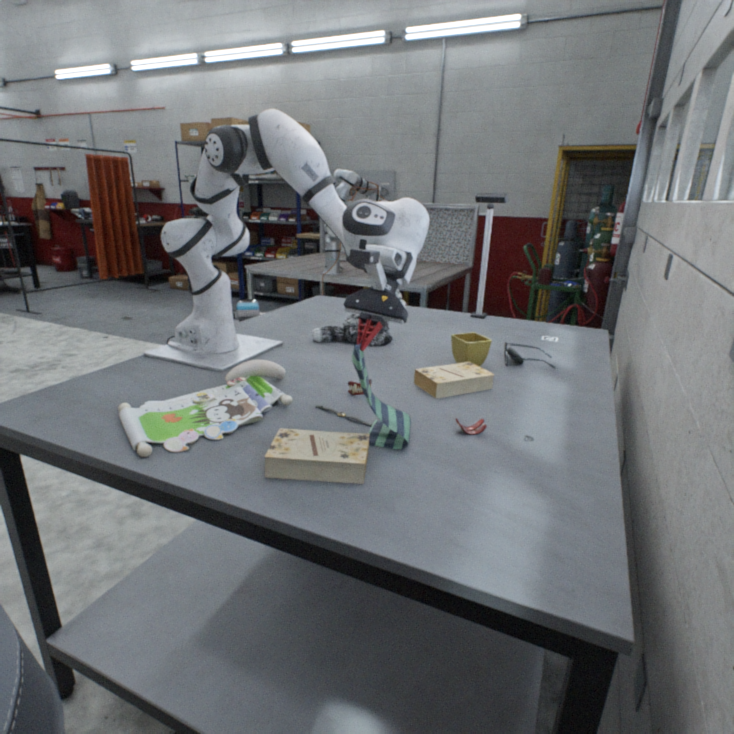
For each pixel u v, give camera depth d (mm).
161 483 827
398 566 658
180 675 1162
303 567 1508
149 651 1221
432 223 4699
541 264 3888
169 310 5686
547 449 960
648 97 2436
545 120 4740
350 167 5733
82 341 4452
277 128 1041
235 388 1157
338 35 5345
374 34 5103
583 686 601
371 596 1406
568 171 4717
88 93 7118
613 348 2659
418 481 840
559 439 1001
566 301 3925
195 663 1193
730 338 665
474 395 1213
